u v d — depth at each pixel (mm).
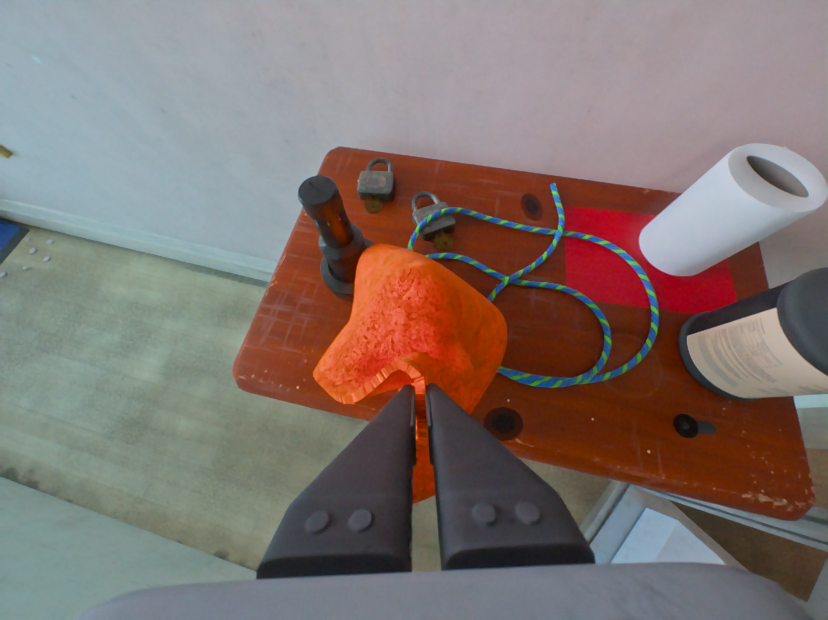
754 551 810
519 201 360
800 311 196
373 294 164
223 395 1006
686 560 609
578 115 327
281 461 926
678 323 299
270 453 936
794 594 775
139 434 968
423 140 408
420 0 272
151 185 725
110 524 854
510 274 325
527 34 274
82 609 578
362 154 396
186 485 910
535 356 291
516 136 368
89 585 635
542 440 264
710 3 229
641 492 740
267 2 305
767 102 275
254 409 986
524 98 325
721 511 526
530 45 281
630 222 344
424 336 151
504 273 325
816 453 890
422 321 151
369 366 147
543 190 365
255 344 305
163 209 835
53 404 1012
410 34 298
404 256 192
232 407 990
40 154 726
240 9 317
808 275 206
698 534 706
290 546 51
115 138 586
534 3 254
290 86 385
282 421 969
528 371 286
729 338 241
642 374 282
